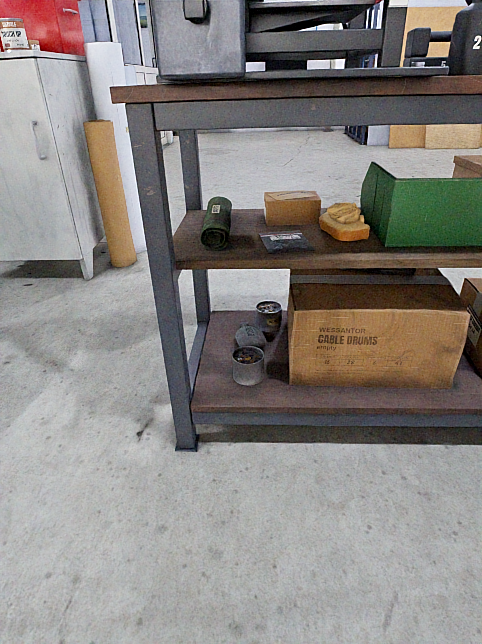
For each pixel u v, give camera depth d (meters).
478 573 0.689
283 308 1.519
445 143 4.640
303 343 0.870
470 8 0.537
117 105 1.721
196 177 1.007
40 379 1.196
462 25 0.548
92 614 0.655
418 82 0.541
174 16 0.449
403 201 0.735
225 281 1.738
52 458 0.939
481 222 0.747
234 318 1.199
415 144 4.748
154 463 0.920
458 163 2.495
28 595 0.682
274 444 0.957
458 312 0.807
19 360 1.283
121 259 1.888
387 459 0.908
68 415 1.062
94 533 0.778
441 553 0.722
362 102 0.570
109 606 0.665
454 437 0.955
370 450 0.932
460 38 0.556
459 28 0.554
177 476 0.887
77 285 1.752
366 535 0.758
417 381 0.896
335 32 0.479
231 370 0.986
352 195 2.922
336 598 0.666
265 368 0.988
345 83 0.546
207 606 0.662
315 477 0.874
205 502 0.830
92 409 1.079
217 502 0.829
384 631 0.621
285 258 0.745
